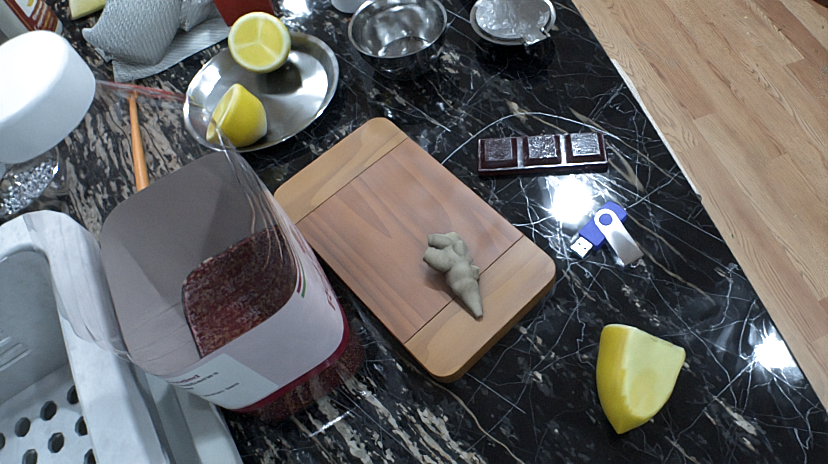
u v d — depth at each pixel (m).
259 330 0.272
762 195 1.546
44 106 0.166
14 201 0.445
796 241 1.478
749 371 0.392
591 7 1.905
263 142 0.483
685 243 0.440
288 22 0.561
